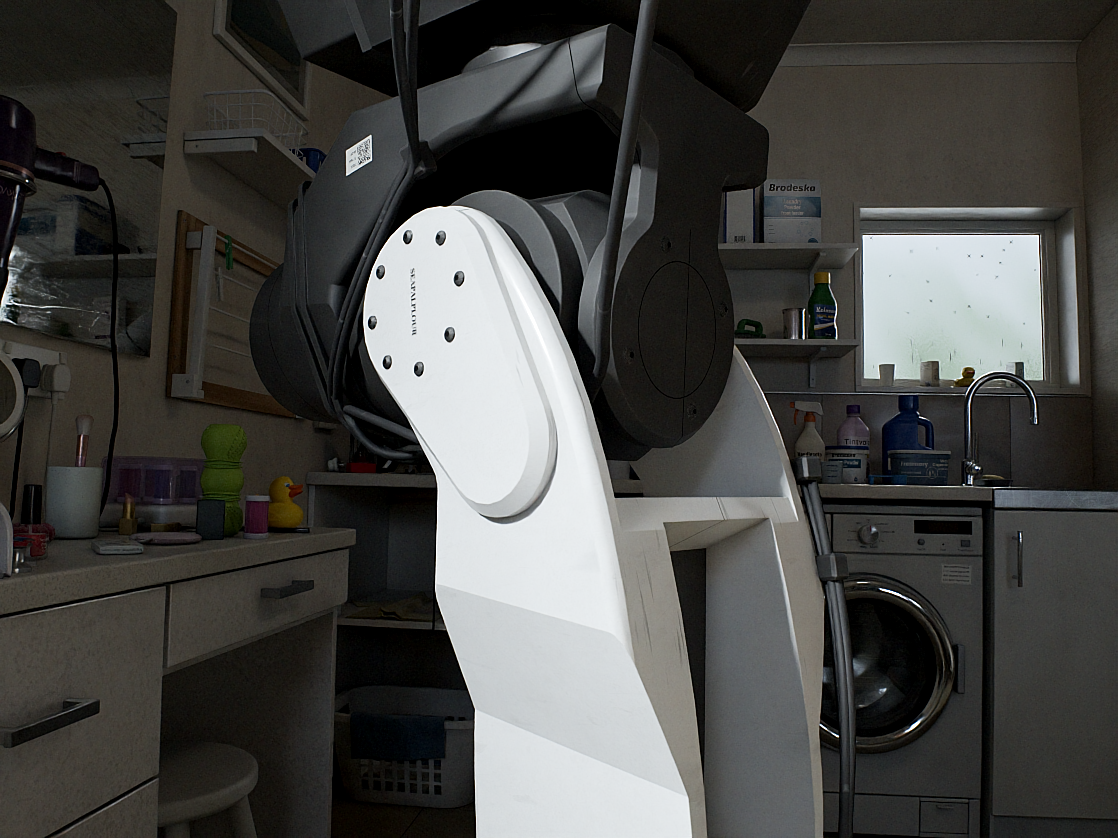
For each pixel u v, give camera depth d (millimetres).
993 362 2804
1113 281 2473
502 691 328
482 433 305
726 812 367
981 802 2034
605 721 290
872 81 2780
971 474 2306
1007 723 1970
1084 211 2657
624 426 337
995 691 1980
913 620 2018
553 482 292
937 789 2010
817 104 2798
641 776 288
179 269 1626
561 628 287
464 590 319
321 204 435
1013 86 2717
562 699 302
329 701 1424
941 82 2750
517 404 294
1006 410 2632
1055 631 1972
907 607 2012
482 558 313
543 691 308
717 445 415
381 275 354
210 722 1449
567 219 345
